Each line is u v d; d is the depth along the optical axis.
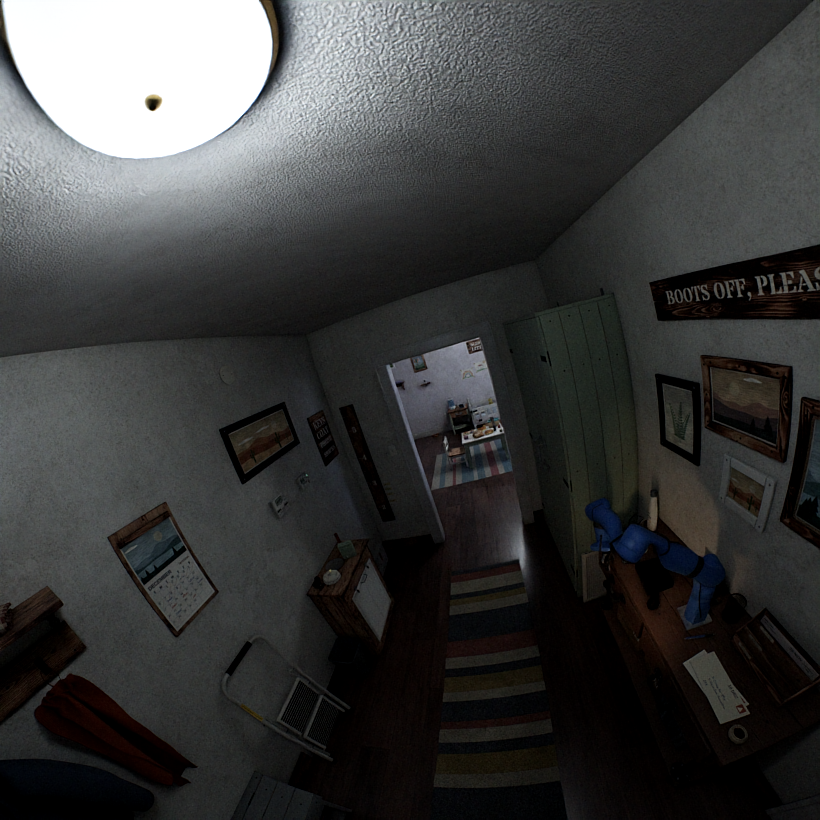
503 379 2.518
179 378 1.223
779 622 0.312
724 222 0.453
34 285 0.304
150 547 0.796
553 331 1.365
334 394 2.804
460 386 6.654
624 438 1.403
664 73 0.252
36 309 0.365
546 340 1.380
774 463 0.444
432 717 1.090
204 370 1.409
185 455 1.151
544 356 1.413
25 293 0.298
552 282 2.083
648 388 1.186
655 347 1.048
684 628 0.584
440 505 3.744
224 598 1.044
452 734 0.945
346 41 0.220
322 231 0.848
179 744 0.410
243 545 1.311
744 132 0.250
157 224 0.442
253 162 0.422
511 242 1.591
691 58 0.191
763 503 0.471
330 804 0.491
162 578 0.785
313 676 1.282
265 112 0.311
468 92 0.379
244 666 0.922
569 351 1.370
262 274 0.997
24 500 0.381
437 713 1.113
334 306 1.989
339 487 2.556
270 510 1.620
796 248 0.263
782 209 0.259
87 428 0.688
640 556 0.609
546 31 0.217
